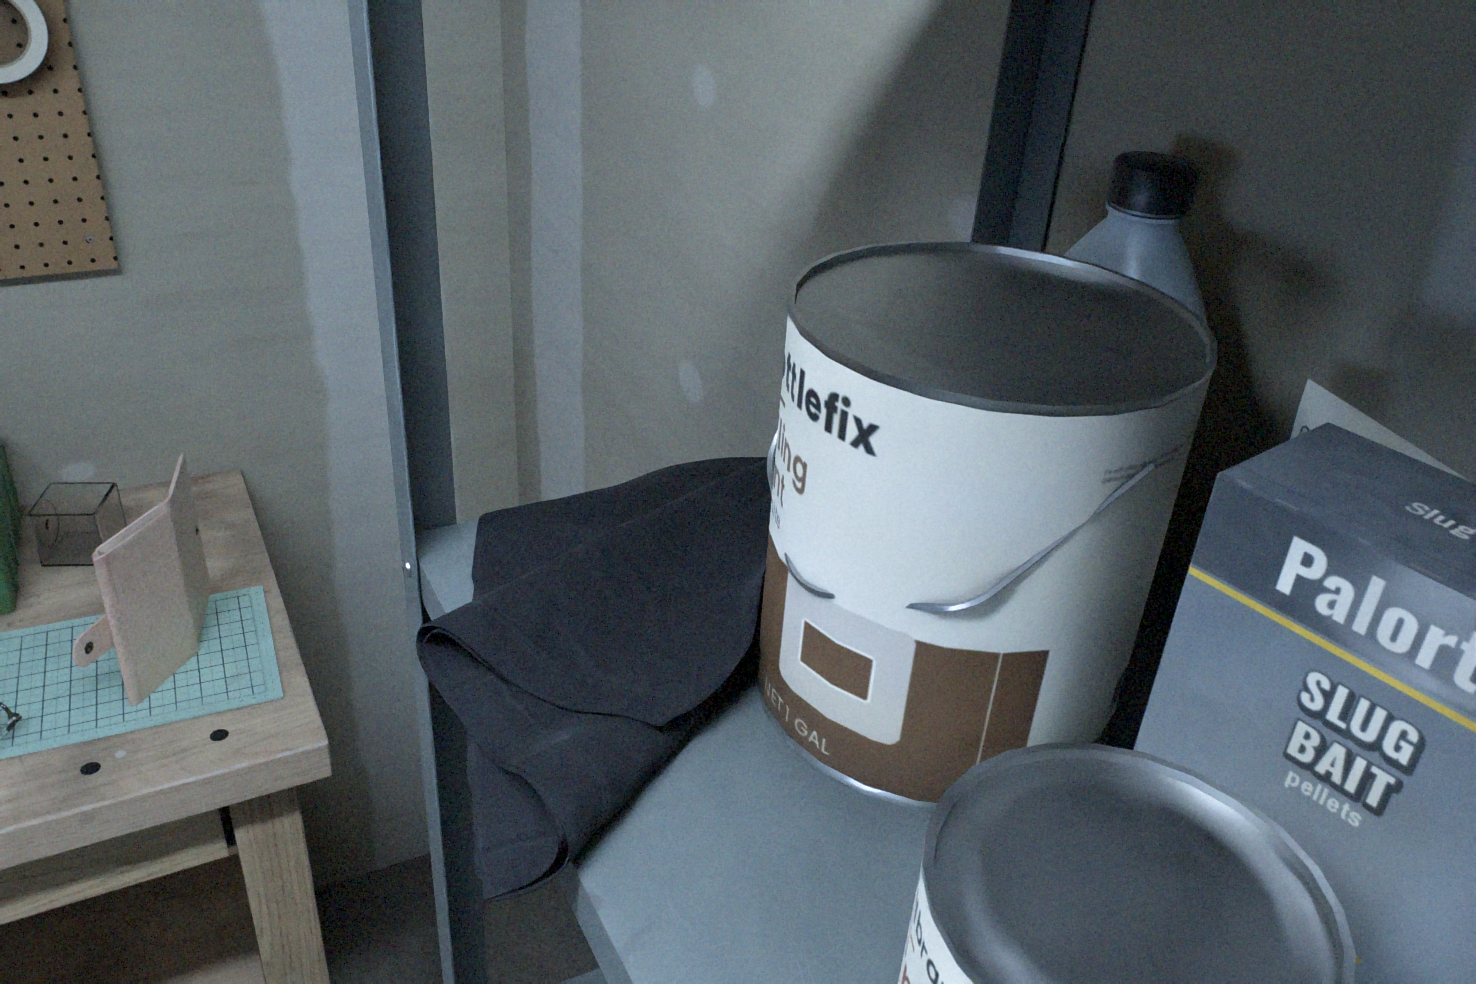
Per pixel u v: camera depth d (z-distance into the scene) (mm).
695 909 450
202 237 1539
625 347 1408
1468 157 505
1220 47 603
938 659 462
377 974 2012
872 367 422
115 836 1177
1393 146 533
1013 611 448
